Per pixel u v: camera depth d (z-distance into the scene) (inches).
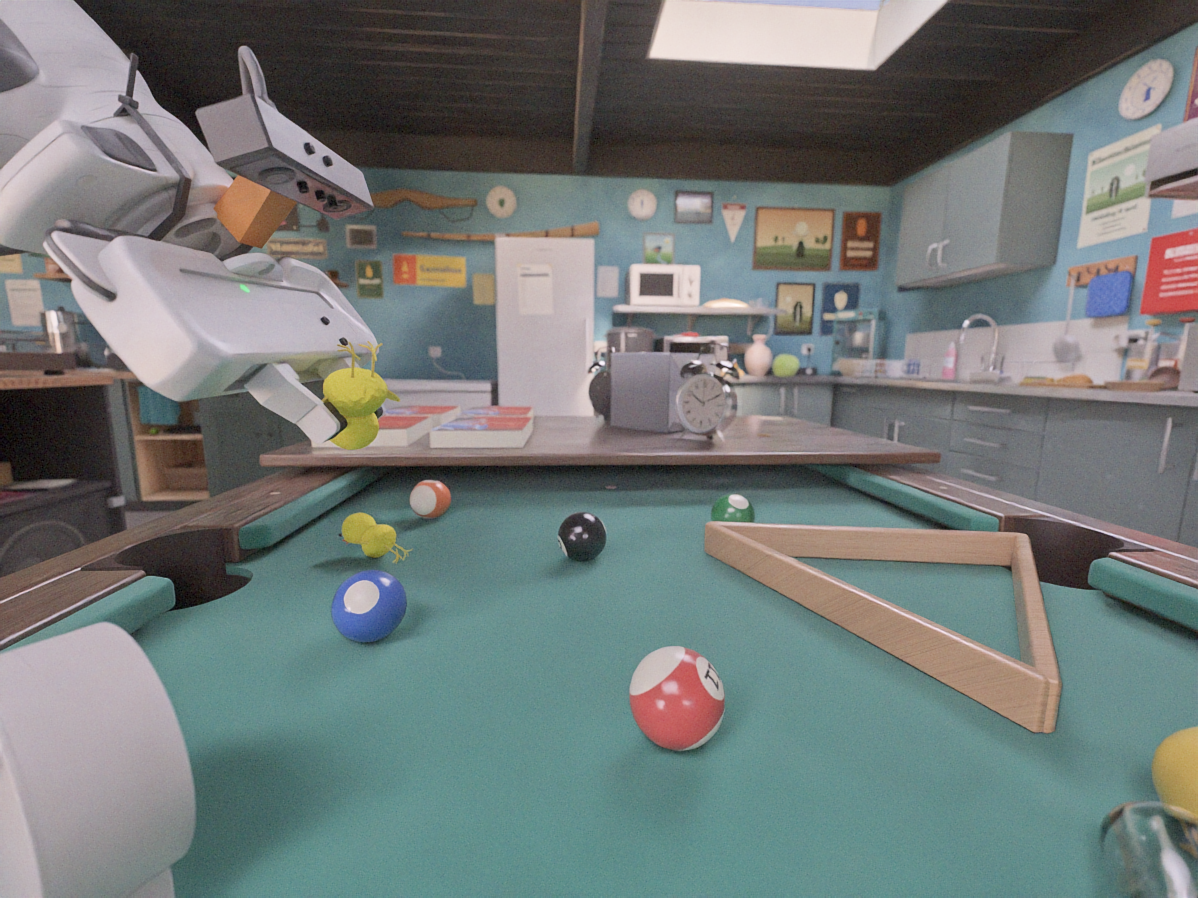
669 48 105.52
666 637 15.64
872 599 15.25
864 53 108.35
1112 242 93.49
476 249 150.65
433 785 10.09
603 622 16.51
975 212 107.97
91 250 9.42
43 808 6.15
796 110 127.51
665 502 30.92
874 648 15.14
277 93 121.75
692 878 8.31
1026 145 100.03
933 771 10.56
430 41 101.45
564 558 21.89
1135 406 68.47
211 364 9.67
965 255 110.68
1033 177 101.08
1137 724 12.01
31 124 10.53
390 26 97.03
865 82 114.59
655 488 34.38
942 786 10.18
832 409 145.08
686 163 149.29
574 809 9.58
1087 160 97.89
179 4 91.57
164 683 13.19
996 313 118.45
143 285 9.28
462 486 34.43
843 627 16.18
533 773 10.41
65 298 144.85
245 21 95.99
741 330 159.82
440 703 12.51
